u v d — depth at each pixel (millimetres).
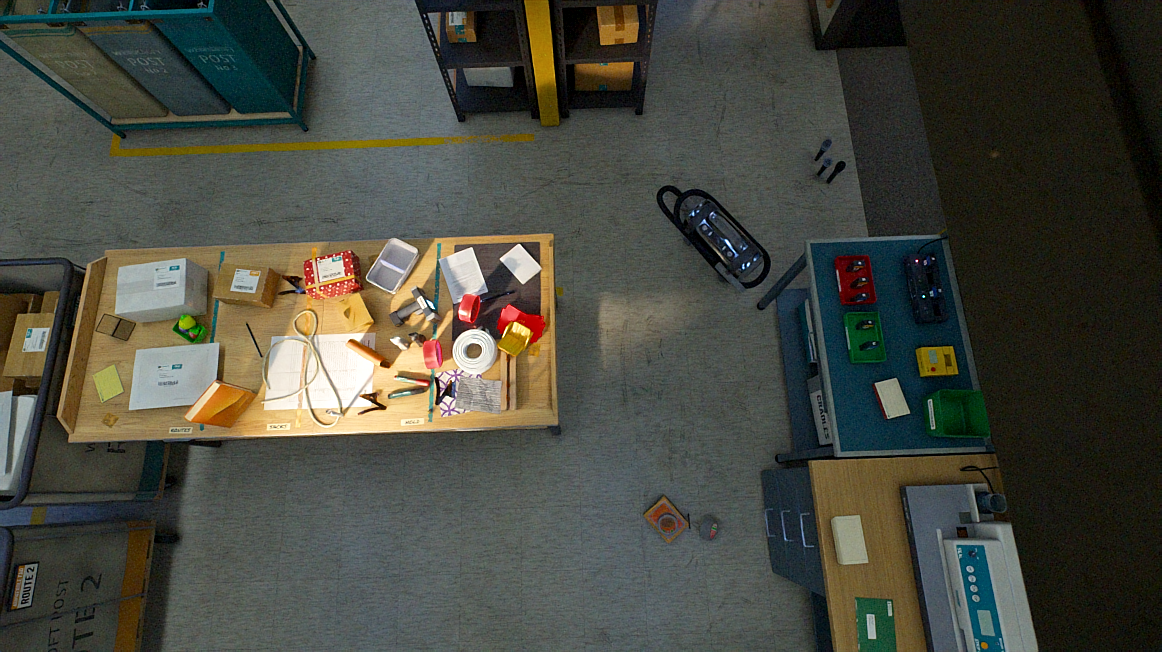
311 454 3087
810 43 3733
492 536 2968
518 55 3140
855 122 3577
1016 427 345
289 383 2316
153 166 3554
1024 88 373
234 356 2348
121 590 2621
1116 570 307
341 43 3775
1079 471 323
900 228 3388
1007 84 380
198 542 2978
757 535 2955
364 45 3769
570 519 2986
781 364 3185
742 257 3079
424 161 3541
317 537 2977
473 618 2869
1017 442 344
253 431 2268
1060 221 348
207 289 2425
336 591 2909
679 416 3117
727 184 3476
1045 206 355
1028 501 336
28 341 2435
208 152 3575
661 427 3103
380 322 2379
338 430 2265
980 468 2199
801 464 3044
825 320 2357
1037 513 332
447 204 3463
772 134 3562
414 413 2279
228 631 2867
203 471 3071
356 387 2309
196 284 2353
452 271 2430
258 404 2296
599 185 3484
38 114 3661
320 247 2469
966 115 392
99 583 2496
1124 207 330
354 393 2302
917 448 2219
